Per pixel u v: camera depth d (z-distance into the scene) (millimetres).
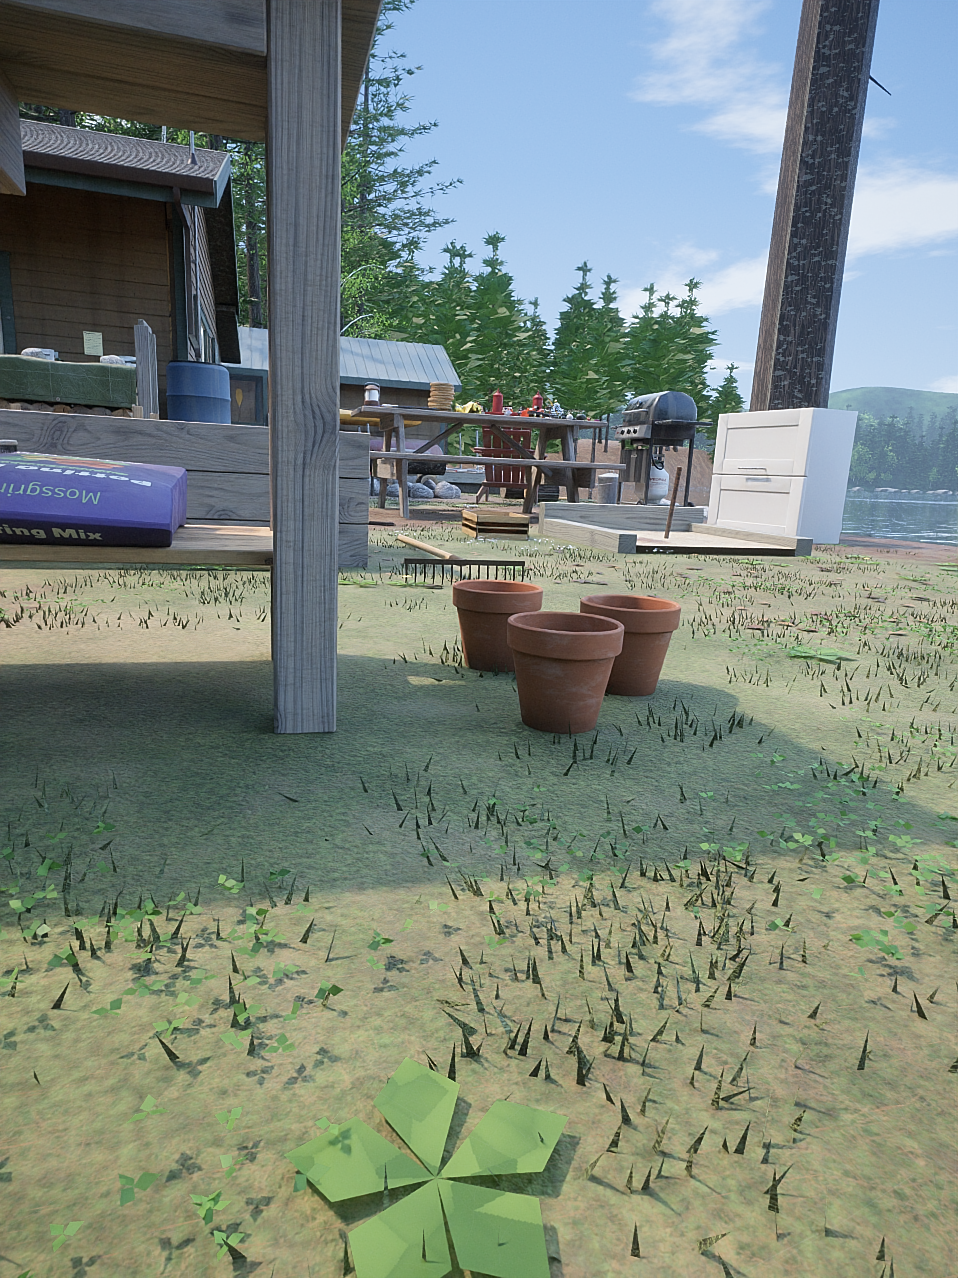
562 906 621
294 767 877
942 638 1699
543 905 621
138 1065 443
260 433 2480
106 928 567
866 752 1021
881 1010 520
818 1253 357
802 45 5202
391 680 1254
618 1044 475
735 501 5100
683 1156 401
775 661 1520
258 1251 344
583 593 2290
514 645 1025
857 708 1222
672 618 1198
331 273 887
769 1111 432
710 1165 397
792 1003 521
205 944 553
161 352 8021
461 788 840
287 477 919
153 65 1062
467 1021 487
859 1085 455
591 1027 487
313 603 957
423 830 739
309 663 971
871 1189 390
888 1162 405
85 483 945
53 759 871
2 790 788
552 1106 427
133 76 1096
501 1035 477
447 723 1054
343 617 1756
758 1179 391
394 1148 389
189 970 524
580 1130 412
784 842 702
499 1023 487
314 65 843
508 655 1329
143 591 1969
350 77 1062
